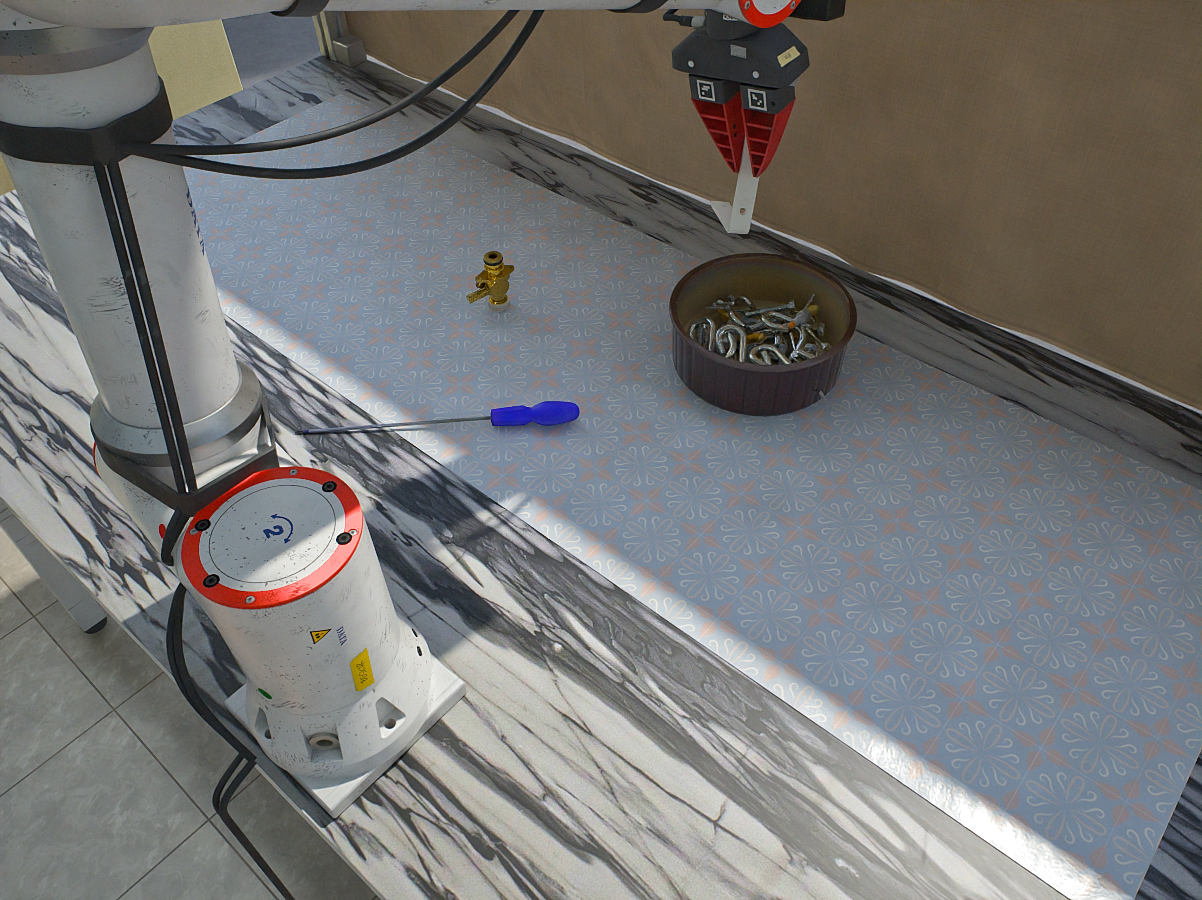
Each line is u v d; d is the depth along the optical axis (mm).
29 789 1570
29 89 479
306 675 642
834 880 679
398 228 1261
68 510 935
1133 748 741
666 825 709
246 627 597
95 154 500
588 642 819
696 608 839
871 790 724
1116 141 901
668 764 741
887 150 1060
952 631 817
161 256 565
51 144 497
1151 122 871
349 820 717
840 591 848
